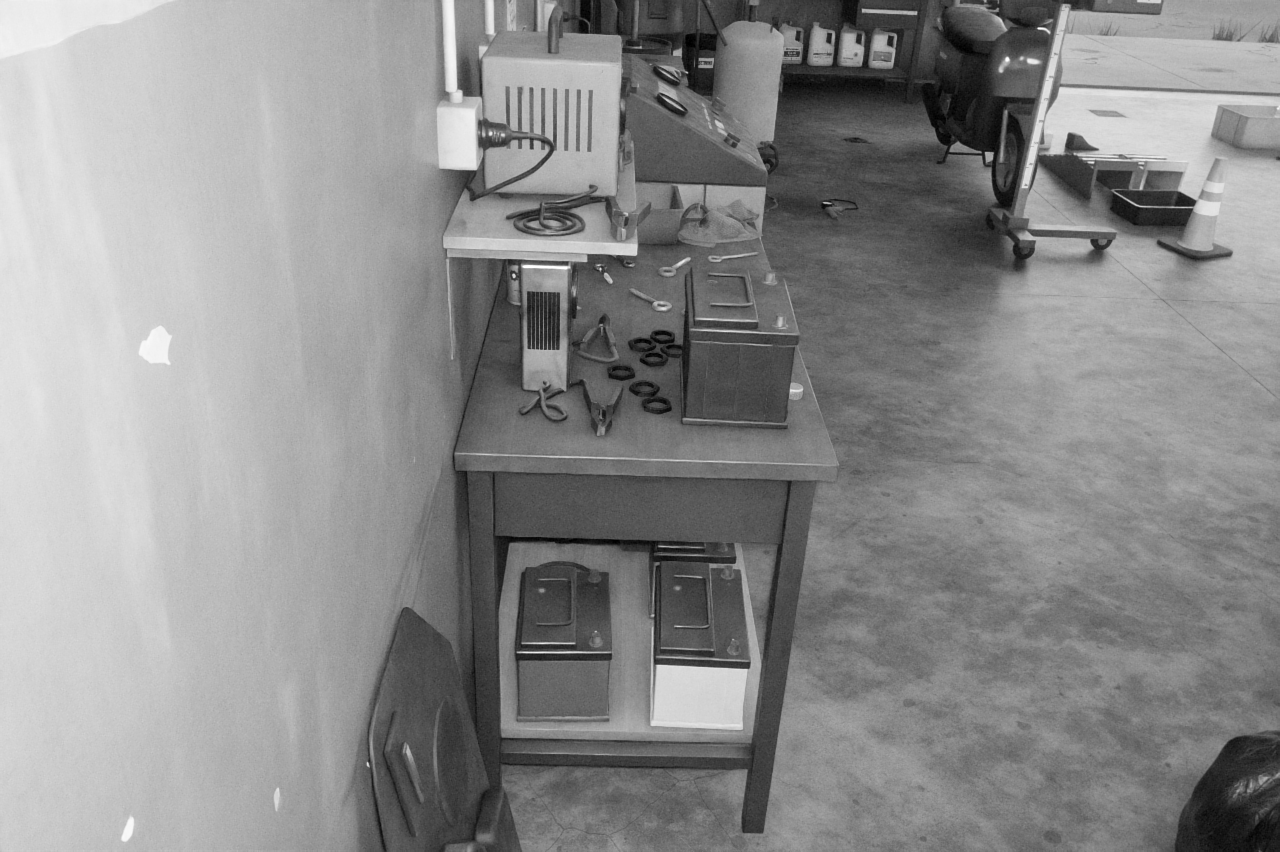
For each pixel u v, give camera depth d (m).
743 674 1.929
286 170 0.746
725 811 2.106
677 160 2.730
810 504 1.687
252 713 0.710
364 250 0.994
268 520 0.731
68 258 0.448
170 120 0.547
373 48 1.005
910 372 3.917
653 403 1.790
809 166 6.373
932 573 2.831
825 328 4.240
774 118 6.129
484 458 1.626
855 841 2.056
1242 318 4.534
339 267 0.903
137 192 0.512
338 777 0.959
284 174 0.742
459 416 1.696
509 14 2.258
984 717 2.367
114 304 0.491
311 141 0.806
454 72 1.390
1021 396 3.784
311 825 0.871
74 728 0.467
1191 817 1.987
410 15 1.181
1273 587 2.845
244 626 0.688
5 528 0.407
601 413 1.727
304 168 0.790
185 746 0.595
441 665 1.328
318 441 0.854
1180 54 10.786
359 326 0.984
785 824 2.084
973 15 6.422
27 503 0.422
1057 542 2.986
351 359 0.957
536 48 1.569
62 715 0.456
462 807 1.330
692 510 1.704
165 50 0.538
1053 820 2.123
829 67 8.243
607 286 2.245
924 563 2.870
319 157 0.830
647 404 1.768
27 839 0.430
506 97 1.522
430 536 1.442
